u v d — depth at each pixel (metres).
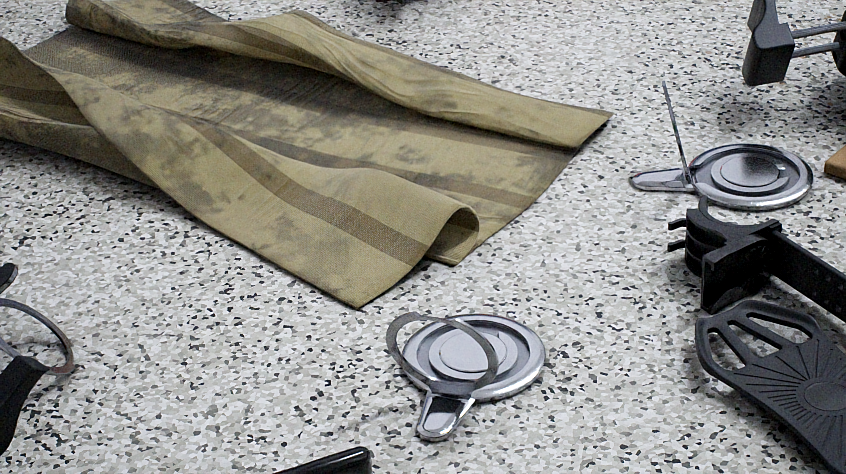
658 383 0.671
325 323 0.715
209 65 0.916
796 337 0.692
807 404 0.642
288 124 0.858
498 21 0.948
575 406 0.661
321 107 0.871
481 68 0.902
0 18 0.980
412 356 0.686
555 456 0.637
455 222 0.762
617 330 0.702
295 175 0.797
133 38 0.930
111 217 0.793
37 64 0.868
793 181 0.789
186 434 0.658
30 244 0.777
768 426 0.646
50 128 0.827
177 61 0.922
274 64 0.909
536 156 0.819
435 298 0.727
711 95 0.866
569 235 0.763
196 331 0.714
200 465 0.642
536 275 0.738
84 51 0.936
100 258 0.764
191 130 0.815
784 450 0.634
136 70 0.915
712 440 0.641
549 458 0.636
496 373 0.644
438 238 0.760
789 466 0.627
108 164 0.816
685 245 0.737
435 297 0.727
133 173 0.809
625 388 0.669
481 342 0.634
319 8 0.972
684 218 0.733
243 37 0.889
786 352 0.669
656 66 0.895
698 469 0.627
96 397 0.680
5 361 0.702
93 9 0.941
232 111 0.872
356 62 0.869
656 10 0.951
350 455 0.599
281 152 0.835
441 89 0.854
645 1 0.961
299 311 0.723
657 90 0.873
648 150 0.822
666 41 0.918
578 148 0.825
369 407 0.666
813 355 0.667
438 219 0.743
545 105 0.841
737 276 0.715
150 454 0.649
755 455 0.633
